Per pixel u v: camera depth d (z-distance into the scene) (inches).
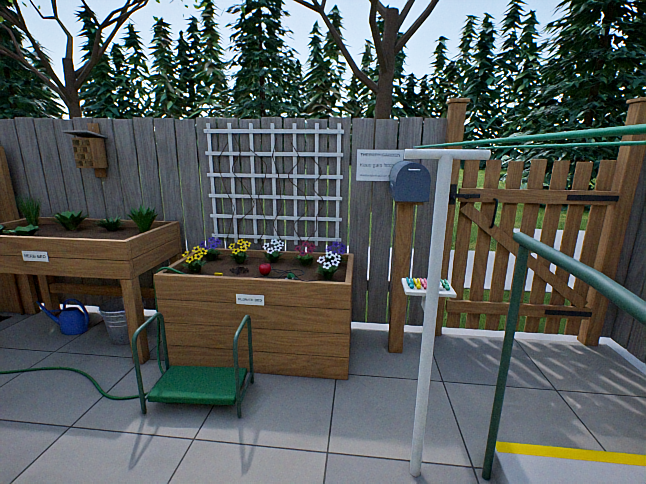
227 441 61.25
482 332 99.56
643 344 82.44
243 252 91.74
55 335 95.51
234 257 90.30
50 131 95.87
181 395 66.38
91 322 102.87
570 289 89.34
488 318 95.05
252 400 71.37
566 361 85.79
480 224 87.60
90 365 82.40
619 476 50.98
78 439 61.38
